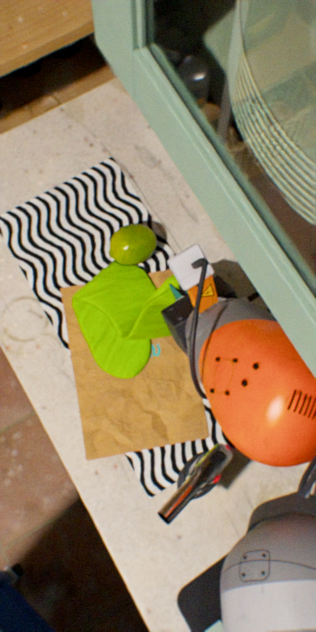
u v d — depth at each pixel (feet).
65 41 3.805
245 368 2.228
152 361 3.441
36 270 3.575
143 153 3.786
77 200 3.693
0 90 5.325
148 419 3.359
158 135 1.693
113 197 3.703
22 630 5.163
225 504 3.259
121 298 3.461
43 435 6.285
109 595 5.915
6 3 3.802
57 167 3.752
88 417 3.358
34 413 6.344
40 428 6.302
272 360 2.176
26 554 5.998
